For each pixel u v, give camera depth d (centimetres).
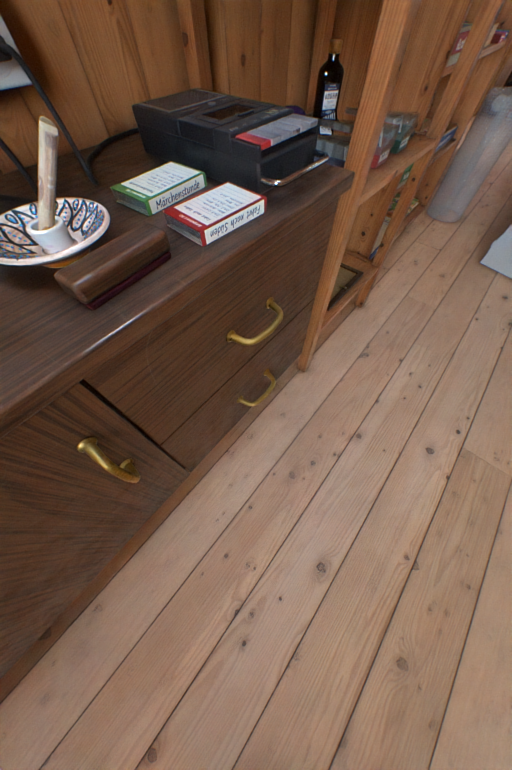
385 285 119.5
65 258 23.6
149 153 41.4
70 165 40.6
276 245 35.3
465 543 65.6
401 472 74.9
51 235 24.8
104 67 41.5
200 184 35.3
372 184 50.0
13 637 38.5
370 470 75.2
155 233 24.5
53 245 25.5
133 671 53.8
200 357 36.0
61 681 53.1
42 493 26.9
